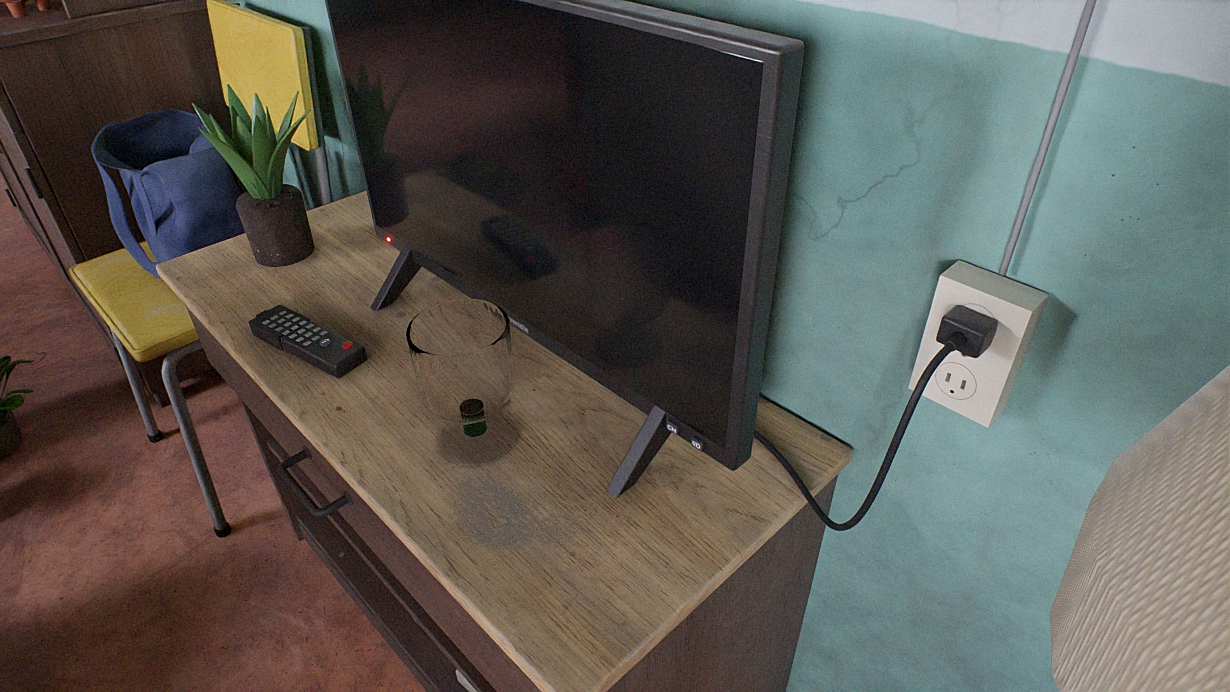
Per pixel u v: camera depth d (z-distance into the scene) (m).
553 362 0.868
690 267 0.587
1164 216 0.472
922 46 0.540
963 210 0.570
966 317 0.550
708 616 0.686
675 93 0.521
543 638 0.586
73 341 1.962
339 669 1.221
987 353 0.567
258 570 1.378
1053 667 0.305
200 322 1.064
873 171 0.613
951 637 0.772
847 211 0.647
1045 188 0.520
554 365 0.863
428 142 0.802
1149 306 0.501
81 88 1.364
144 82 1.433
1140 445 0.289
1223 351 0.478
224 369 1.084
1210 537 0.226
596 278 0.685
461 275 0.880
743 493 0.705
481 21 0.645
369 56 0.815
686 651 0.685
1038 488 0.625
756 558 0.712
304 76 1.206
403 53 0.761
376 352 0.886
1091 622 0.273
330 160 1.423
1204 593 0.224
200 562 1.392
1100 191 0.494
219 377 1.836
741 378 0.601
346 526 1.132
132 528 1.456
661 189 0.573
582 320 0.732
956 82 0.533
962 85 0.531
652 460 0.741
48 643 1.254
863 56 0.576
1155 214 0.476
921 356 0.611
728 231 0.541
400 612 1.227
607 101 0.574
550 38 0.590
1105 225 0.501
